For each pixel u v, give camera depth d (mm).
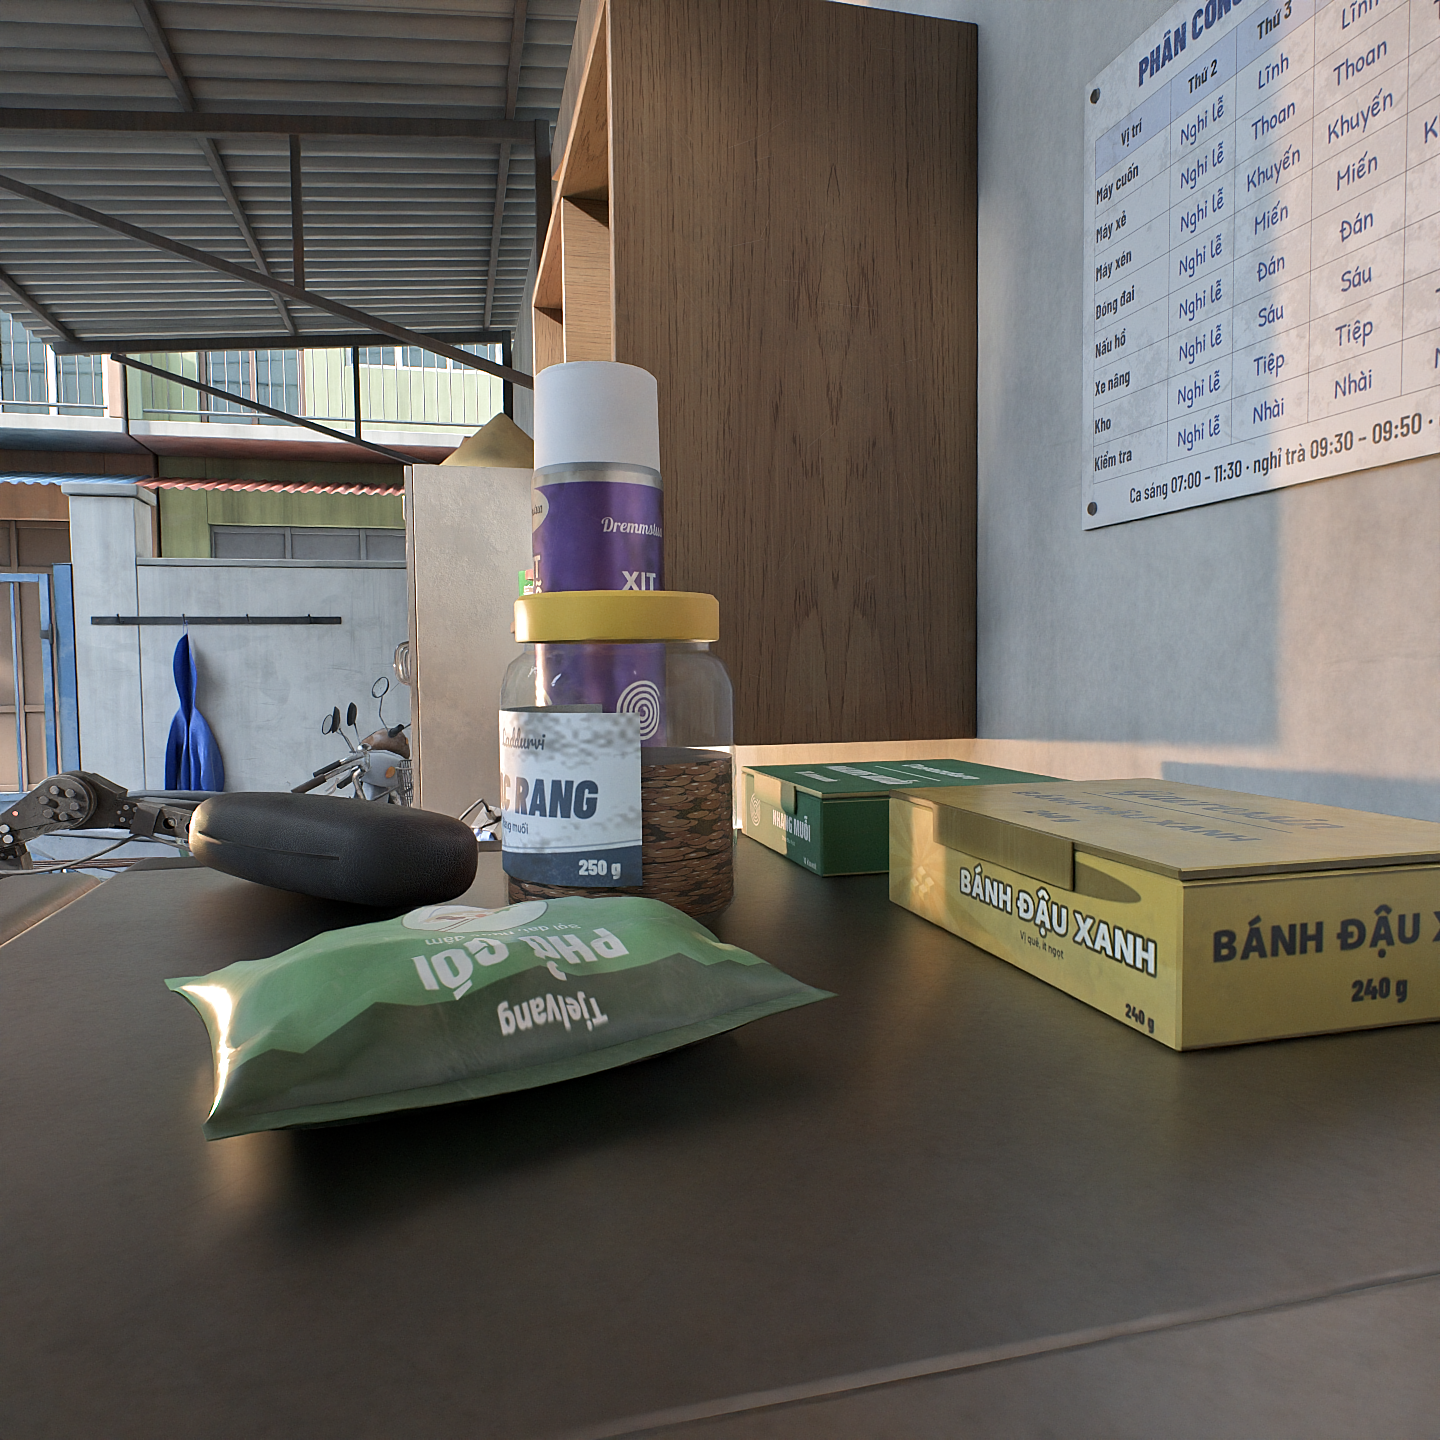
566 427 494
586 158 884
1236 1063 244
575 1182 191
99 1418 132
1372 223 418
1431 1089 228
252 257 4411
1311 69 445
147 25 2752
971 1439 127
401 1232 175
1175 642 541
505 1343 146
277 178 3757
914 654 732
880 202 710
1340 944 260
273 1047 204
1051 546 650
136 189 3747
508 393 5585
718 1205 183
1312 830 301
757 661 704
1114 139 575
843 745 1003
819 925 378
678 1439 127
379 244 4417
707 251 682
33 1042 267
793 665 710
